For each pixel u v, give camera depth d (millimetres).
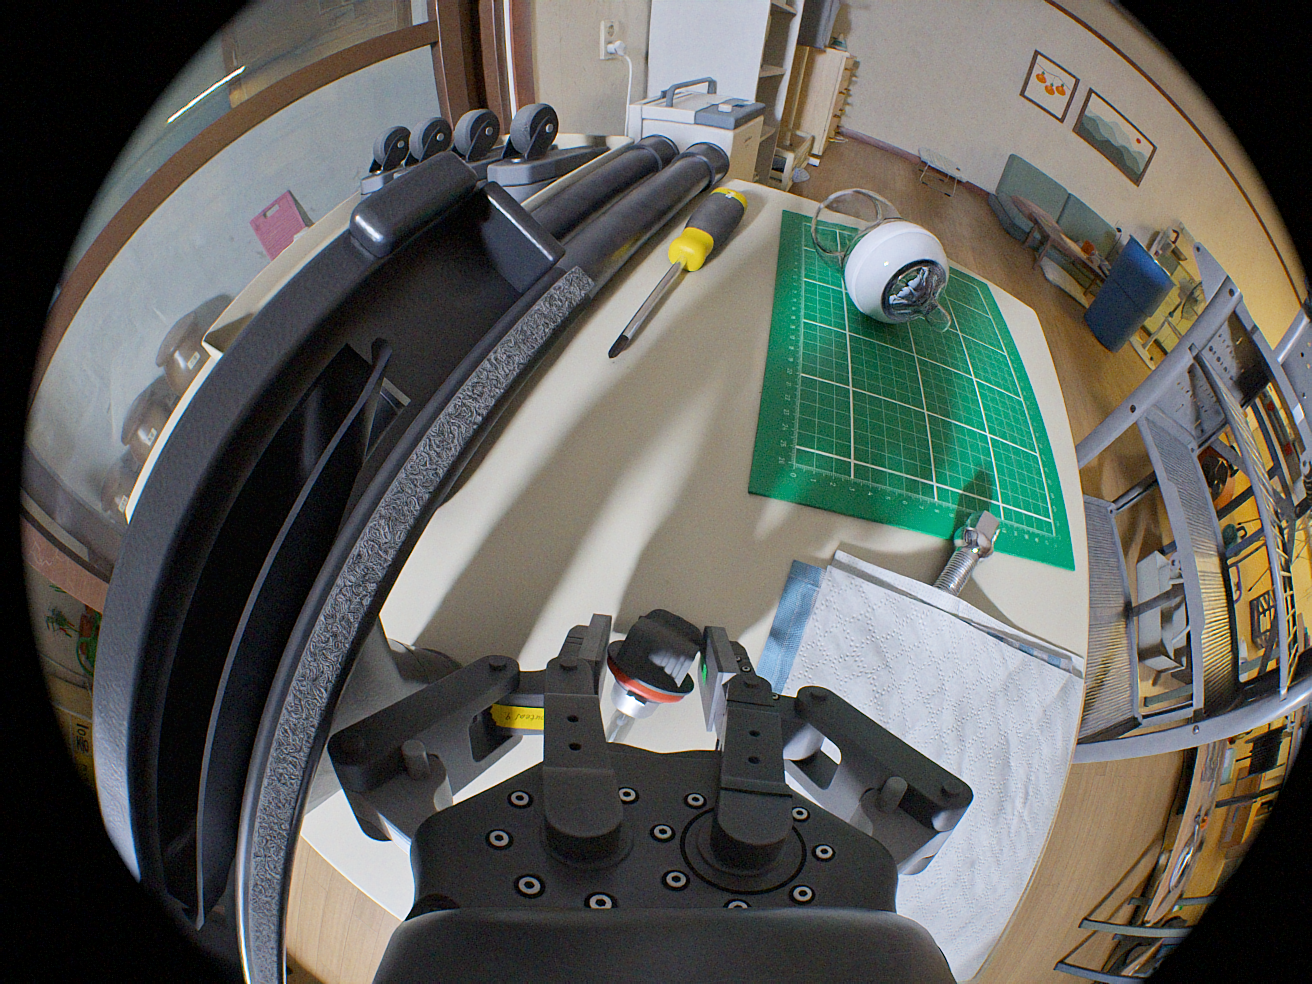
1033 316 316
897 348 250
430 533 176
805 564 181
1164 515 1026
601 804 54
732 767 70
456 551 174
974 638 164
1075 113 1117
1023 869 108
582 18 468
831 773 99
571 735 73
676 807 65
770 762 72
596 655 119
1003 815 126
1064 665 161
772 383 224
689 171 286
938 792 65
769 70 819
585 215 262
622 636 165
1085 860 474
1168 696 577
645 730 149
